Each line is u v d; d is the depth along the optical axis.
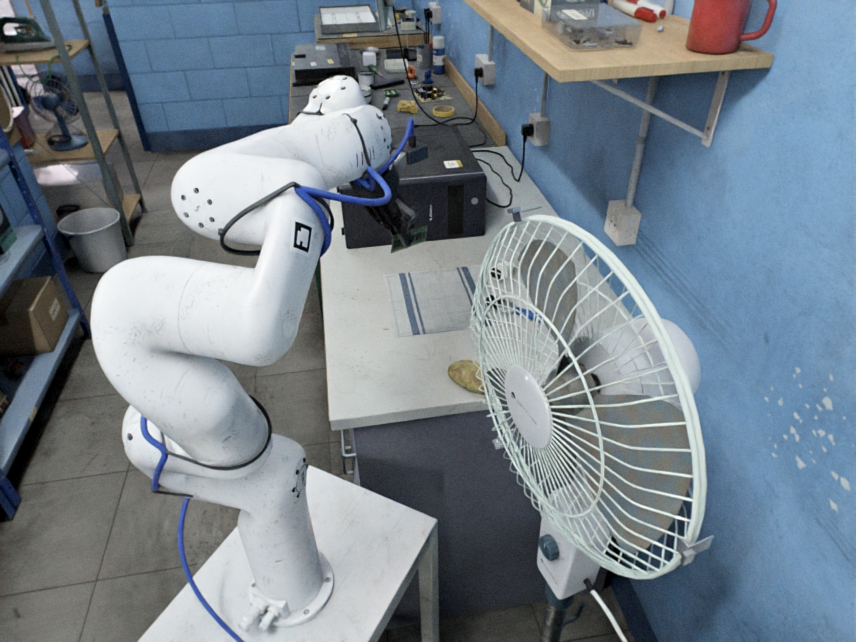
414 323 1.376
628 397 0.615
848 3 0.753
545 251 0.650
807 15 0.817
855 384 0.807
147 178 4.033
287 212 0.531
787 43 0.857
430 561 1.058
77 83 2.836
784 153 0.885
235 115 4.340
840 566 0.871
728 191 1.019
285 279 0.525
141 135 4.346
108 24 3.918
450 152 1.723
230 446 0.620
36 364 2.334
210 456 0.620
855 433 0.816
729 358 1.068
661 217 1.238
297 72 2.899
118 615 1.695
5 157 2.163
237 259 3.199
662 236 1.242
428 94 2.708
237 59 4.130
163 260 0.541
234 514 1.950
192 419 0.564
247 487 0.728
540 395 0.635
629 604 1.626
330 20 3.751
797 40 0.838
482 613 1.682
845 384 0.823
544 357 1.278
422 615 1.184
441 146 1.758
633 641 1.618
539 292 0.707
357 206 1.572
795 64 0.846
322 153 0.689
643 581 1.522
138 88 4.134
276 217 0.528
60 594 1.748
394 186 0.941
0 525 1.933
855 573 0.845
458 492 1.354
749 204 0.971
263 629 0.855
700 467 0.508
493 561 1.543
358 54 3.362
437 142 1.785
